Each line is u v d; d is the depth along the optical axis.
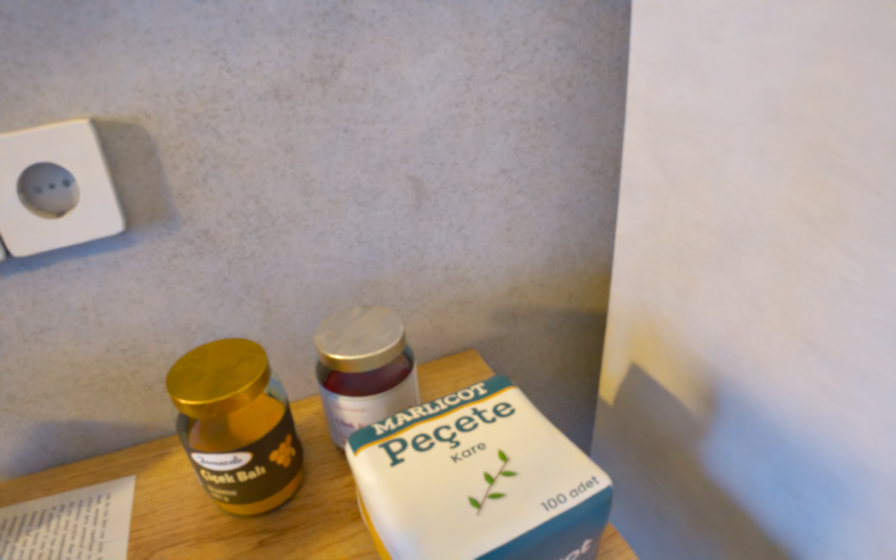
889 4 0.216
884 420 0.266
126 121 0.338
